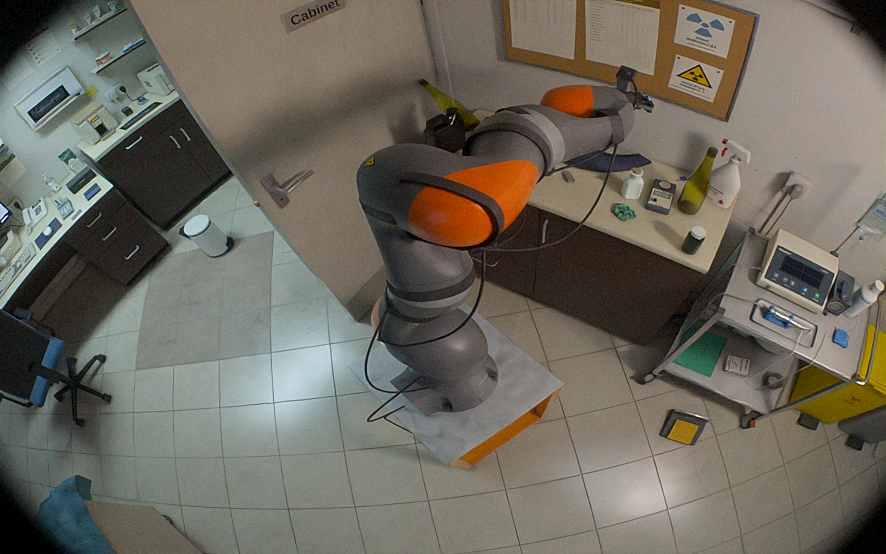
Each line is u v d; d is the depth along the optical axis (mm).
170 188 2492
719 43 843
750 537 1250
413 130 1677
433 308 722
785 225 1243
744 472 1449
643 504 1462
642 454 1594
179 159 2427
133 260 2328
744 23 737
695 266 1146
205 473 1709
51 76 1572
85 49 1687
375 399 1878
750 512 1327
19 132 1635
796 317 1045
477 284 2158
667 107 1165
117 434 1841
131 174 2181
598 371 1838
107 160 1980
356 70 1242
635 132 1336
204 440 1811
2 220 1691
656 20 893
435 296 694
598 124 674
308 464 1722
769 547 1188
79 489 1130
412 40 1349
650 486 1504
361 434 1789
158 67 2152
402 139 1653
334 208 1549
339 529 1534
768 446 1492
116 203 2032
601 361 1862
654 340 1883
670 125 1221
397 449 1736
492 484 1608
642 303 1512
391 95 1450
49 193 2078
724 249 1546
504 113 638
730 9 724
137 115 2083
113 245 2147
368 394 1894
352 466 1705
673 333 1888
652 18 894
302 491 1647
